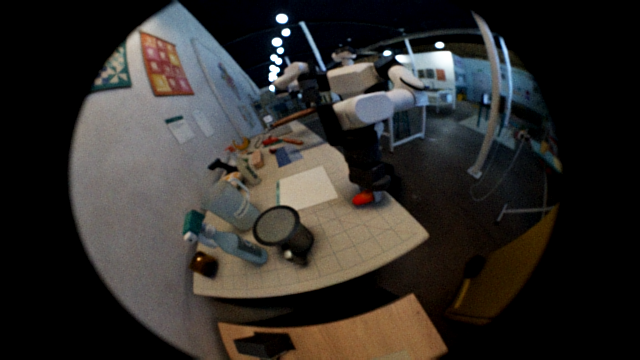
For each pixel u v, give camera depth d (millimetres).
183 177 519
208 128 928
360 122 219
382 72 406
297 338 124
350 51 400
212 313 178
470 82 2858
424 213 1012
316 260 271
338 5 1007
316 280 228
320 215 381
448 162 1352
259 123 3501
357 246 274
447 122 2203
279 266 275
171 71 392
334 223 346
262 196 529
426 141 1869
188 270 268
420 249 772
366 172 290
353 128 246
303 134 1000
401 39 2430
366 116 214
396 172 1558
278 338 111
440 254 650
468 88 3276
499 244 324
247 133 1940
